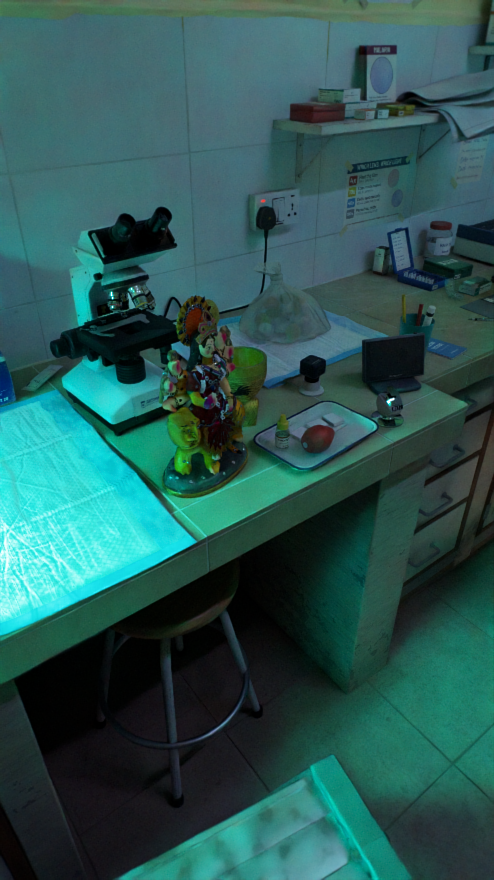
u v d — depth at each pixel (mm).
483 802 1380
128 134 1220
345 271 1796
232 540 896
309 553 1511
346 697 1604
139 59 1167
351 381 1244
